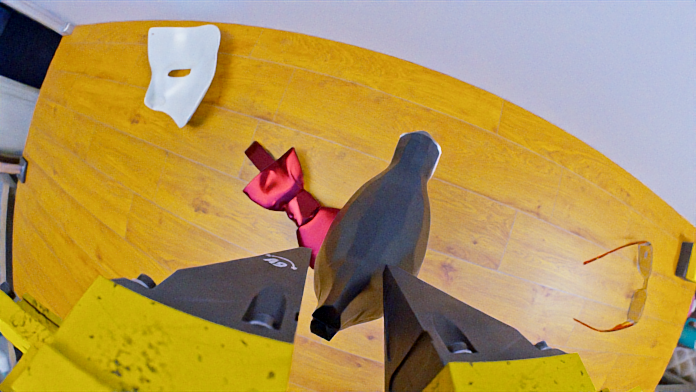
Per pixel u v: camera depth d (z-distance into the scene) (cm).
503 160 32.3
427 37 26.9
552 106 28.1
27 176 39.9
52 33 141.4
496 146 32.5
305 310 33.4
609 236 30.5
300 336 33.4
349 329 33.0
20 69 146.8
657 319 28.3
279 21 32.7
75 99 38.5
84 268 36.7
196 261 34.7
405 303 8.1
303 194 32.1
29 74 142.6
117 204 36.2
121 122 36.7
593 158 31.2
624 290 29.7
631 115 19.6
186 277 6.0
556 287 31.1
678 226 28.7
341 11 27.1
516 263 31.7
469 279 32.1
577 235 31.1
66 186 37.8
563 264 31.1
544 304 31.1
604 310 30.0
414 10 23.1
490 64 26.8
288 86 34.6
